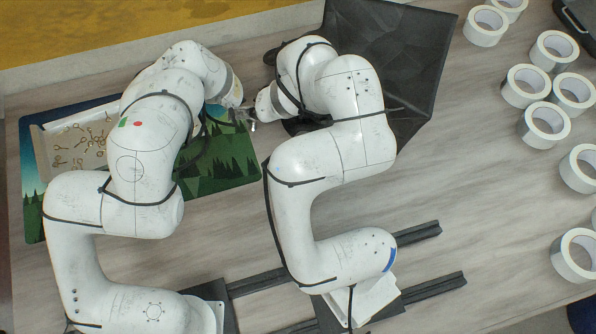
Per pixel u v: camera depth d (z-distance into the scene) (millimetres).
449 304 969
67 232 565
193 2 1130
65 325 934
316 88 618
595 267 992
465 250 1023
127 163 501
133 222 545
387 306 930
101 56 1190
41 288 967
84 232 570
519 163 1126
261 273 962
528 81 1233
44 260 994
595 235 995
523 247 1029
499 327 950
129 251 1007
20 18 1016
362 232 715
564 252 976
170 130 532
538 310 967
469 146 1145
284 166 571
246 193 1076
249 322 945
